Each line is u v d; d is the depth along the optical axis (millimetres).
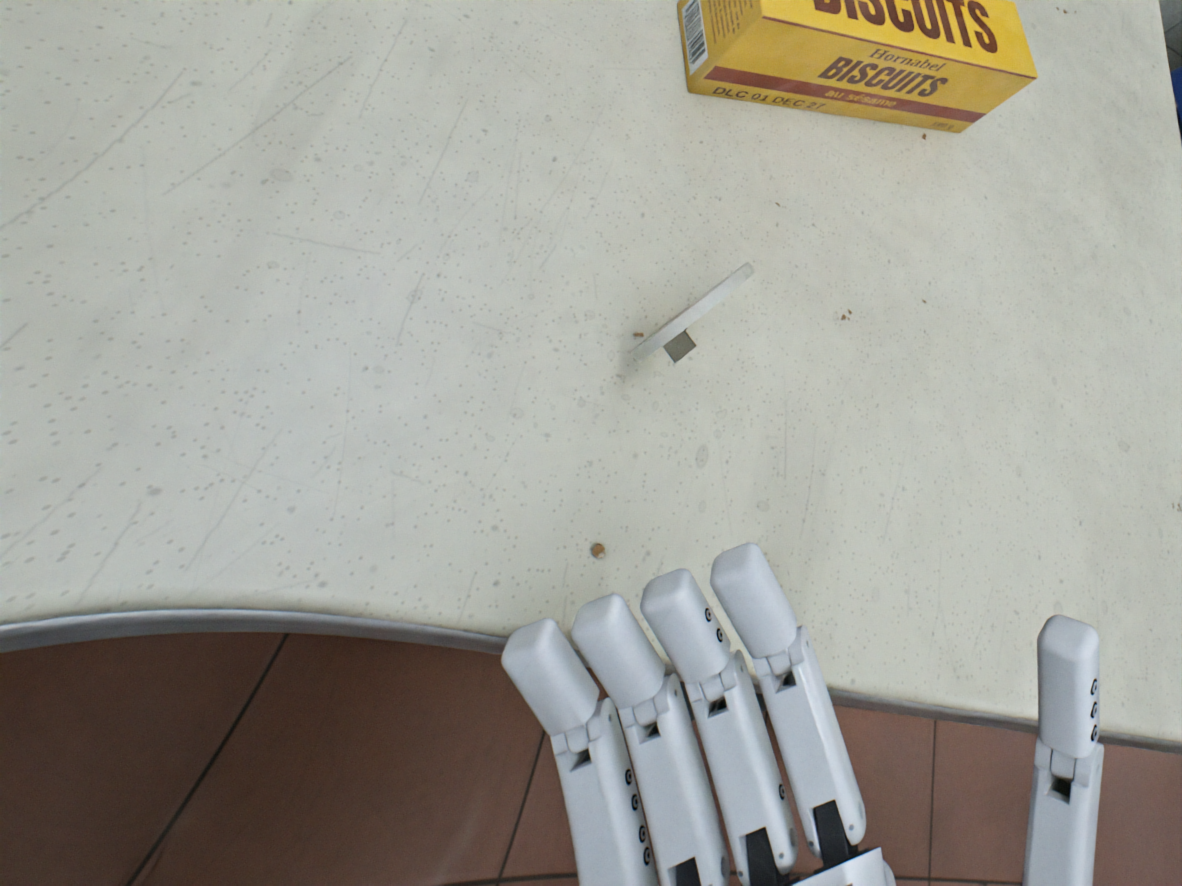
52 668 767
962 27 509
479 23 403
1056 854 218
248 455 282
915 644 395
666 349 386
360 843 810
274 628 284
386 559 291
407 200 348
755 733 251
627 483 350
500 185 374
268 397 292
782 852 245
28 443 261
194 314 290
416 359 324
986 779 1186
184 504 270
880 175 517
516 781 882
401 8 383
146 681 783
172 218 299
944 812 1130
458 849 841
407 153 356
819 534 390
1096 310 586
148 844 762
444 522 306
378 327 321
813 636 368
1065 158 647
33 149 289
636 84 440
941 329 491
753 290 427
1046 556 464
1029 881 220
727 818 247
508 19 413
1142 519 521
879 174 517
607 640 243
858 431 427
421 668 875
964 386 482
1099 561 485
